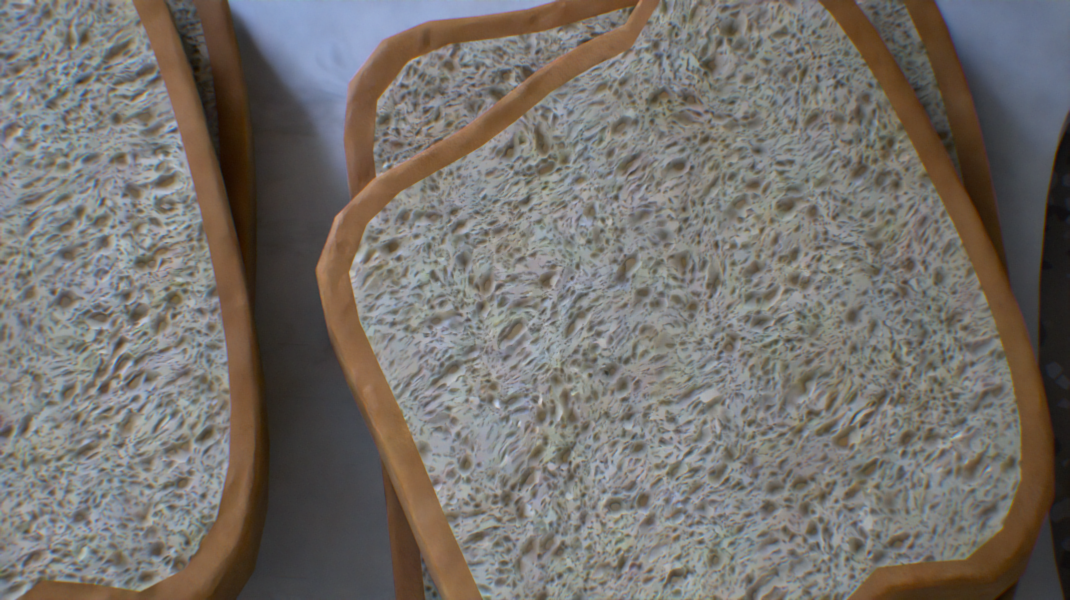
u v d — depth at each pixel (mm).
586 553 455
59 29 481
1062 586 489
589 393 462
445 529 457
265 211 499
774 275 467
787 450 459
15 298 468
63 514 458
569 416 461
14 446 461
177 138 476
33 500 459
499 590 454
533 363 464
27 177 474
